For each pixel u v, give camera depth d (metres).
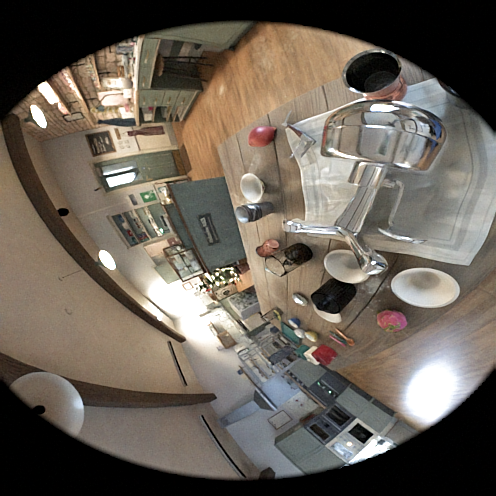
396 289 0.248
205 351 3.719
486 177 0.072
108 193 2.561
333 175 0.286
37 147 1.193
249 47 0.447
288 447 0.945
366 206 0.222
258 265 0.894
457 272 0.156
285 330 1.129
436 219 0.165
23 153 0.790
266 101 0.822
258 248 0.650
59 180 1.855
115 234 3.017
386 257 0.279
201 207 1.876
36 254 1.090
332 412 1.527
